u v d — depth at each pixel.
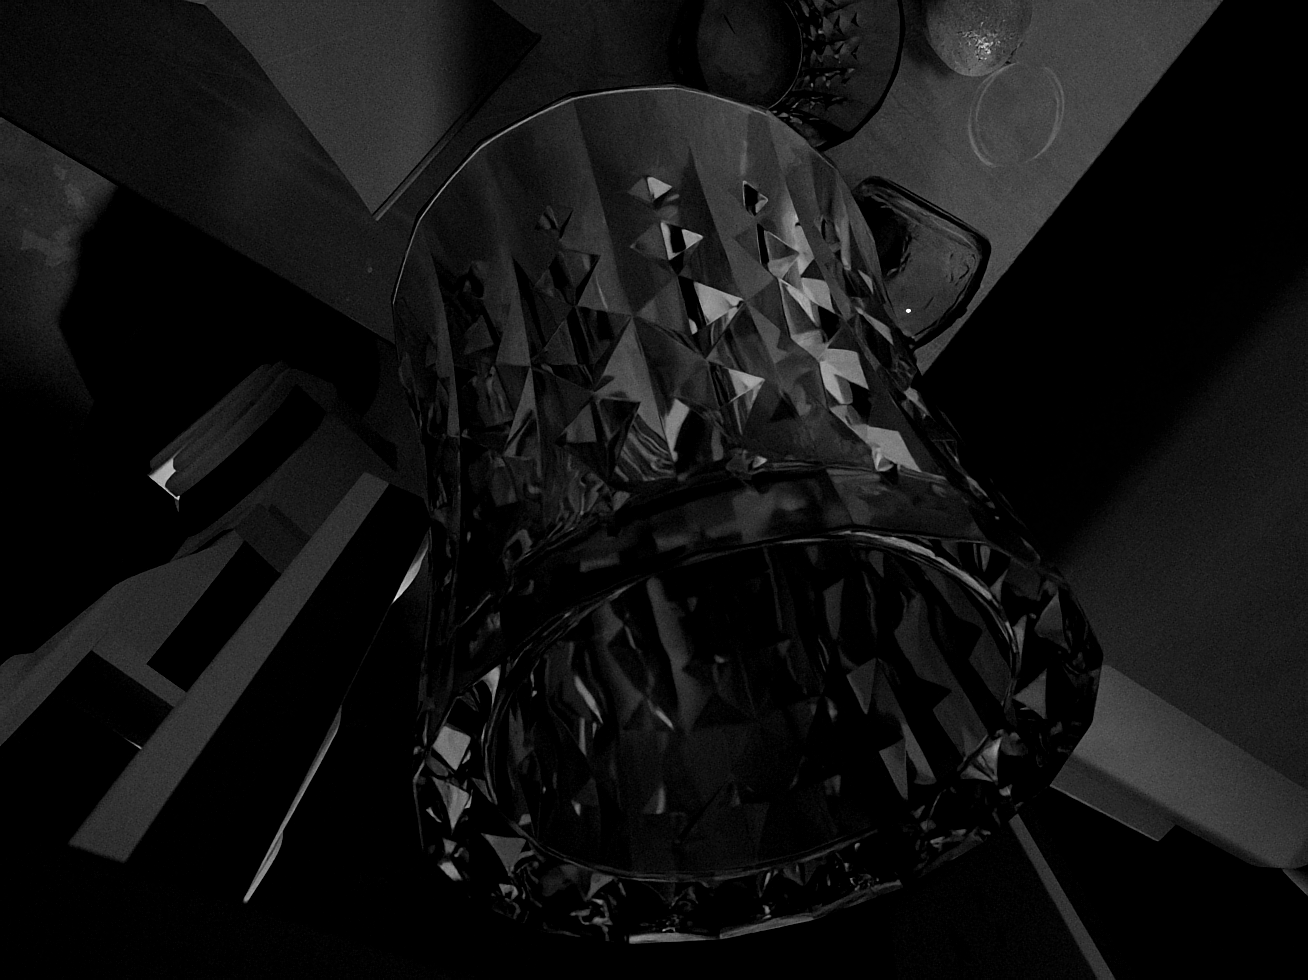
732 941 0.238
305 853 1.609
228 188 0.392
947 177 0.453
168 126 0.378
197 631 0.536
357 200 0.404
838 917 0.206
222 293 1.033
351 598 0.073
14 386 1.187
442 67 0.382
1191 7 0.441
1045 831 0.101
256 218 0.399
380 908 1.699
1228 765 0.640
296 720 0.058
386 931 1.727
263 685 0.059
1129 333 0.582
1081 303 0.666
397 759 1.562
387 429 1.139
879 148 0.440
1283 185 0.527
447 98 0.387
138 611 0.460
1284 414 0.519
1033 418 0.645
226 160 0.387
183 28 0.364
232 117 0.381
